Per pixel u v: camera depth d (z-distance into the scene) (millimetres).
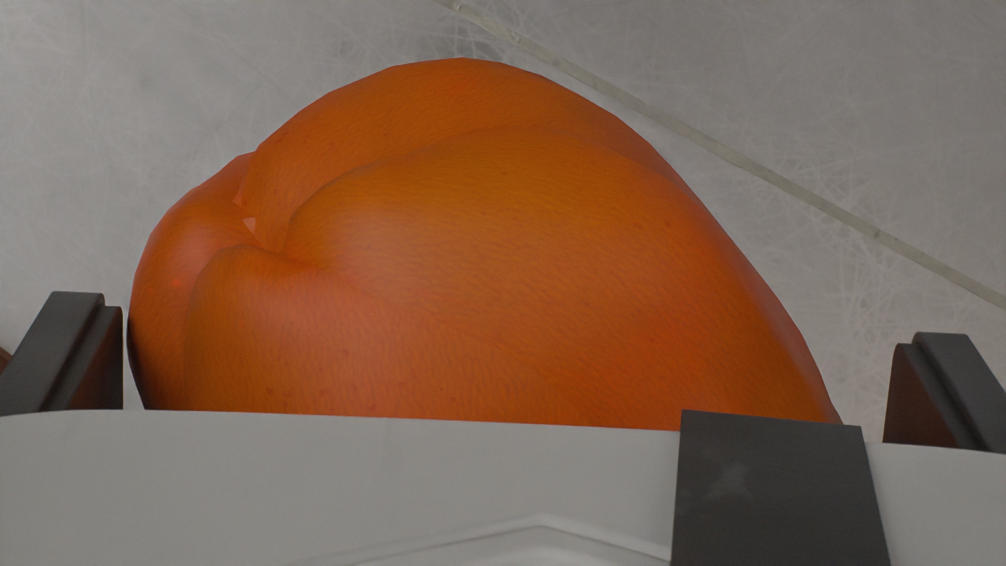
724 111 417
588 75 417
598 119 229
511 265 203
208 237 218
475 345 202
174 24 415
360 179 208
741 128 417
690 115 417
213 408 211
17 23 414
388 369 201
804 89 418
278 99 414
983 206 417
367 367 201
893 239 415
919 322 414
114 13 415
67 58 414
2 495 145
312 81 415
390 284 203
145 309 220
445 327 202
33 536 139
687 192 236
